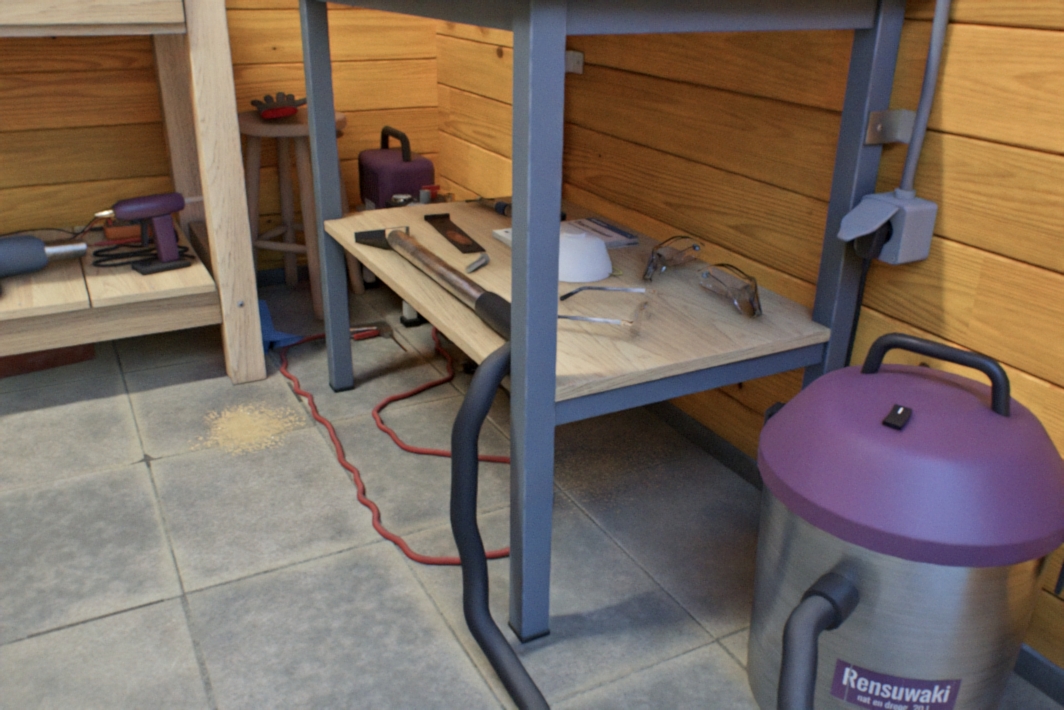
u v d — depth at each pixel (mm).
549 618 1214
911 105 1133
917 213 1111
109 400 1782
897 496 850
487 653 1085
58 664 1120
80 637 1165
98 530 1380
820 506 884
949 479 843
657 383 1125
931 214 1124
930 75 1082
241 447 1622
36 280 1762
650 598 1256
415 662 1133
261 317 2039
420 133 2469
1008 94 1018
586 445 1650
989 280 1079
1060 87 965
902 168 1161
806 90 1282
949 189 1106
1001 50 1016
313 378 1891
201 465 1562
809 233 1325
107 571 1289
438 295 1326
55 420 1702
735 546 1372
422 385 1843
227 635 1173
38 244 1781
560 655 1149
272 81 2241
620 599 1253
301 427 1695
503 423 1722
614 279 1407
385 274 1418
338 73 2309
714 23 975
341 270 1739
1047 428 1046
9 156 2035
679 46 1513
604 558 1339
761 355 1187
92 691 1080
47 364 1902
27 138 2039
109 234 2001
